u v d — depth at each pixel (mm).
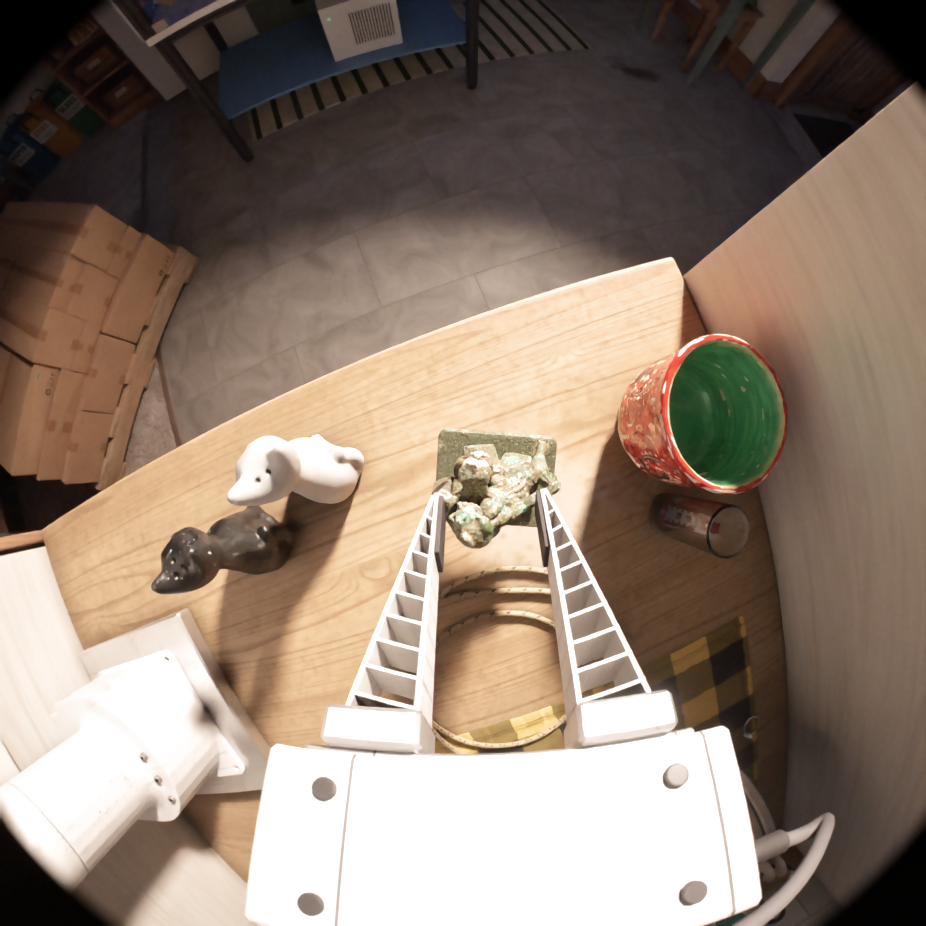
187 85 711
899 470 136
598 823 64
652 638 276
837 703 204
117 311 927
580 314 274
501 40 1158
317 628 278
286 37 940
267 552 241
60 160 1179
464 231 1177
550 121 1168
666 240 1172
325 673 278
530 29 1156
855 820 154
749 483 187
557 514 165
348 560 277
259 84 944
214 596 278
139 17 387
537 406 275
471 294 1179
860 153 89
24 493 1201
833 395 173
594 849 59
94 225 713
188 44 895
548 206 1174
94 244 746
